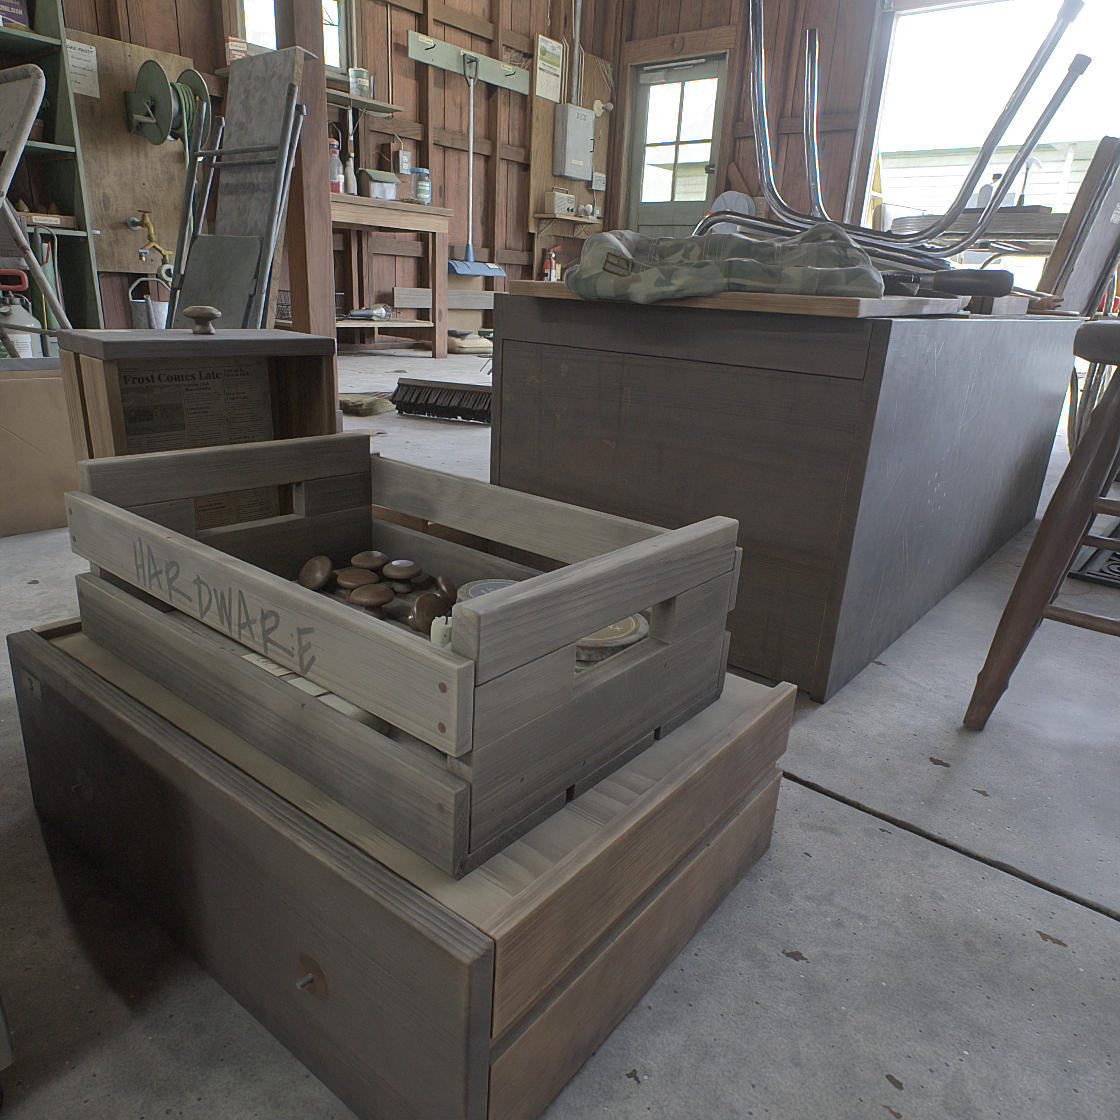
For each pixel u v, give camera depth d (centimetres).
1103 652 115.4
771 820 69.2
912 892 66.4
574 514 69.0
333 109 455.5
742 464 96.0
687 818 53.4
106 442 80.1
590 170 604.7
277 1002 49.2
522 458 118.2
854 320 83.8
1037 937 62.4
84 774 61.0
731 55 558.7
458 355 505.4
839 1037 53.0
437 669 39.3
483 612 39.0
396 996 40.7
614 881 46.7
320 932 44.1
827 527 91.1
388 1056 42.5
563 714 46.7
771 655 99.4
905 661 109.1
